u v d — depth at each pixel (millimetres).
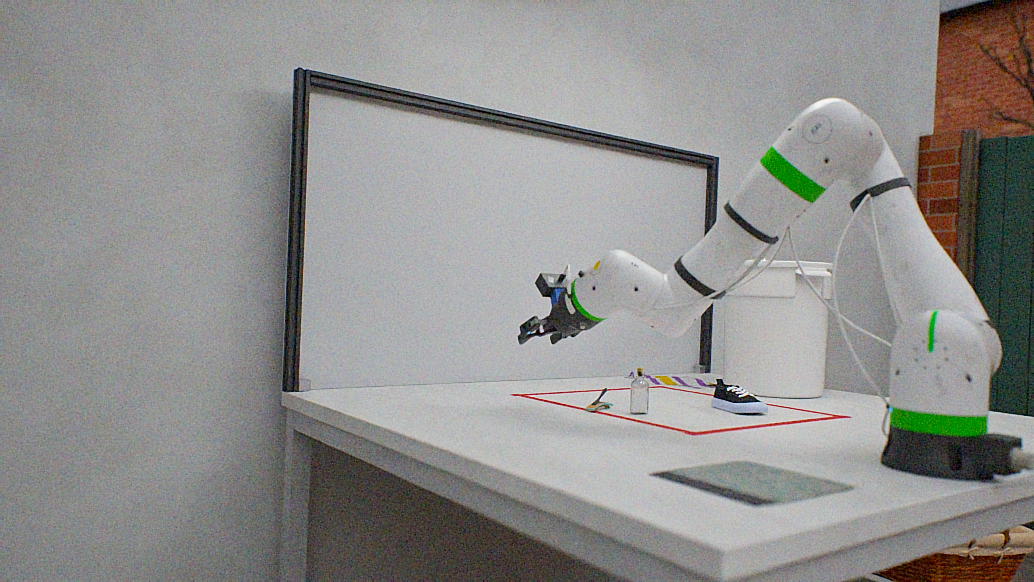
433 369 2082
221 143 1819
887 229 1416
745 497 993
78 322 1659
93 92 1667
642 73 2598
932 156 3576
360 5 2011
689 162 2673
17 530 1607
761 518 908
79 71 1652
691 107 2740
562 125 2292
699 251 1454
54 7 1625
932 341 1184
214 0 1804
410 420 1488
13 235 1591
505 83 2278
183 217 1774
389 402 1715
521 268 2251
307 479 1819
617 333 2488
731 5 2848
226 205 1828
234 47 1832
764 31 2961
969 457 1169
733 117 2871
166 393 1762
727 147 2855
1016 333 3335
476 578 2258
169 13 1750
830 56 3210
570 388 2107
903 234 1401
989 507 1172
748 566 814
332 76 1862
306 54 1931
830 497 1023
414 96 1997
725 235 1418
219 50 1812
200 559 1813
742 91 2896
